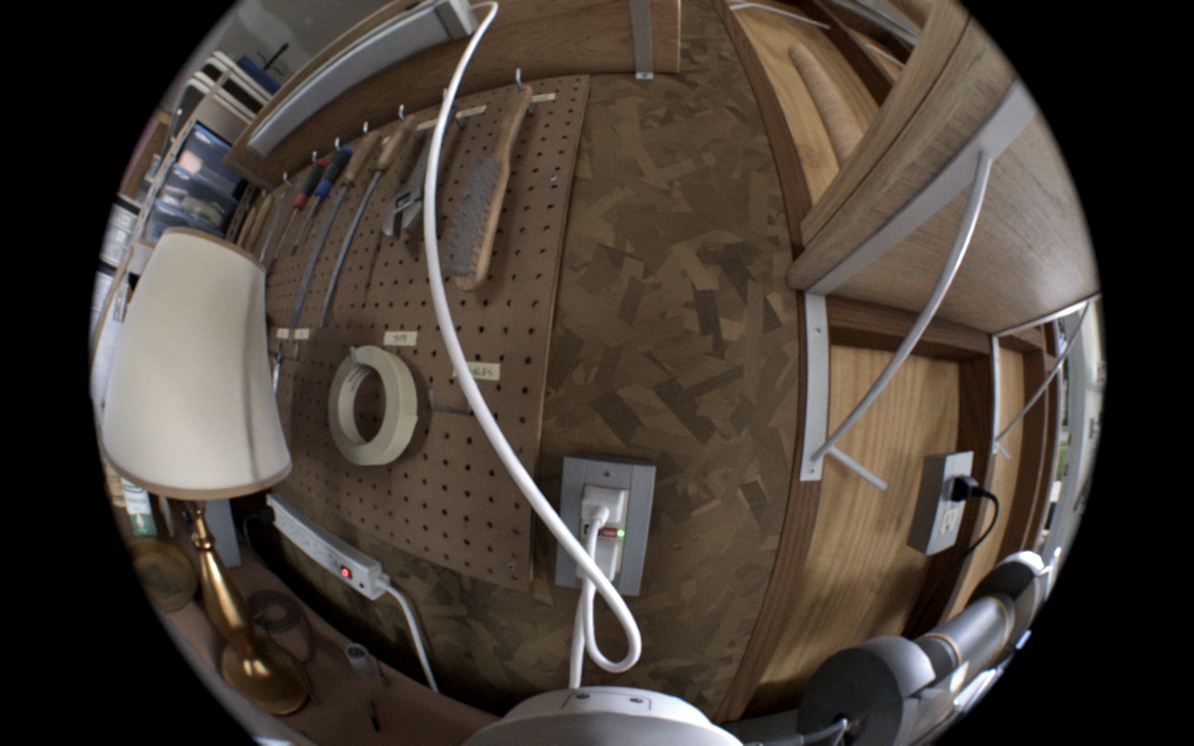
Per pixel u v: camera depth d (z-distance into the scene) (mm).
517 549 258
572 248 315
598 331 299
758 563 247
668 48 290
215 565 83
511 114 275
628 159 322
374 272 325
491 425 123
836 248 187
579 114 315
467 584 282
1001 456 237
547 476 288
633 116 332
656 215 308
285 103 233
